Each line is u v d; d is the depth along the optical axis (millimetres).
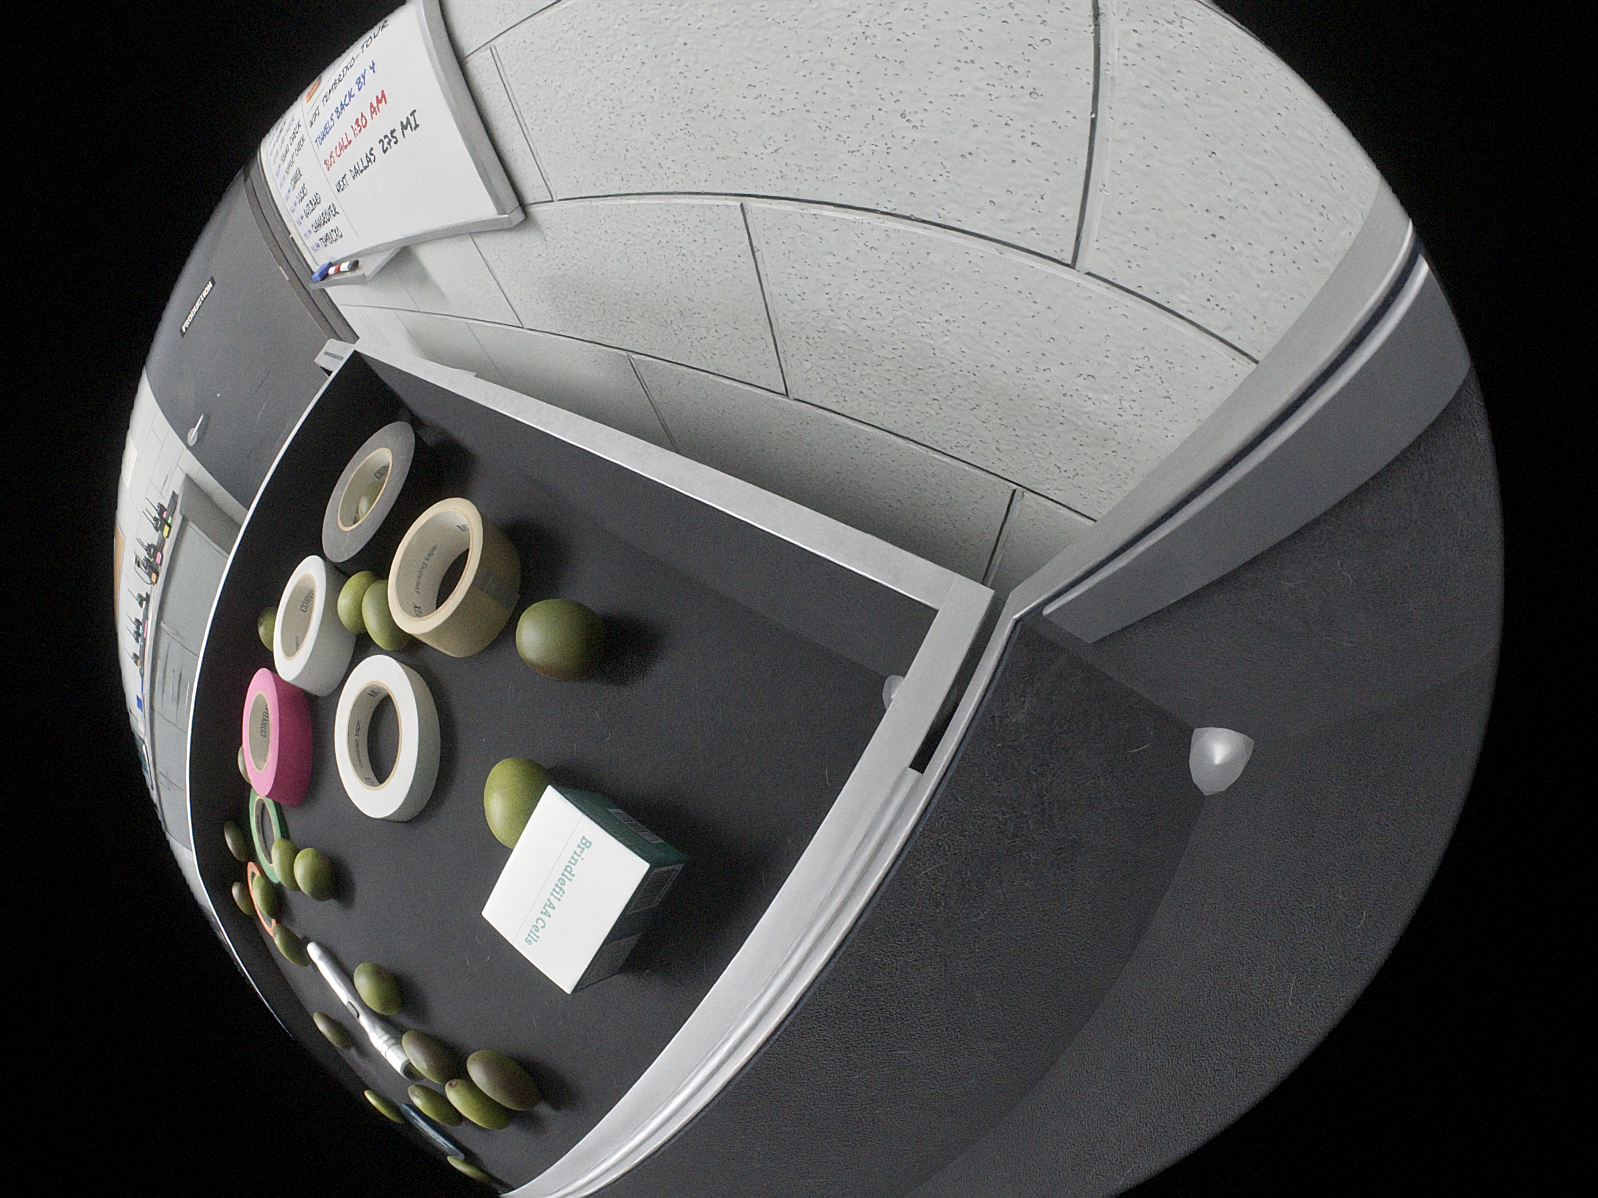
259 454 1405
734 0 137
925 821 127
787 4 135
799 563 199
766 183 264
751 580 252
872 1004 108
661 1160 76
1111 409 284
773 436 537
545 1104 165
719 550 238
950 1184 65
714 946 225
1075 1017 104
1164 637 109
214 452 1078
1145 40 77
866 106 188
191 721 194
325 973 168
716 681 287
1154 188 149
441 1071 144
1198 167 122
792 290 344
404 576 300
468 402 259
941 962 113
